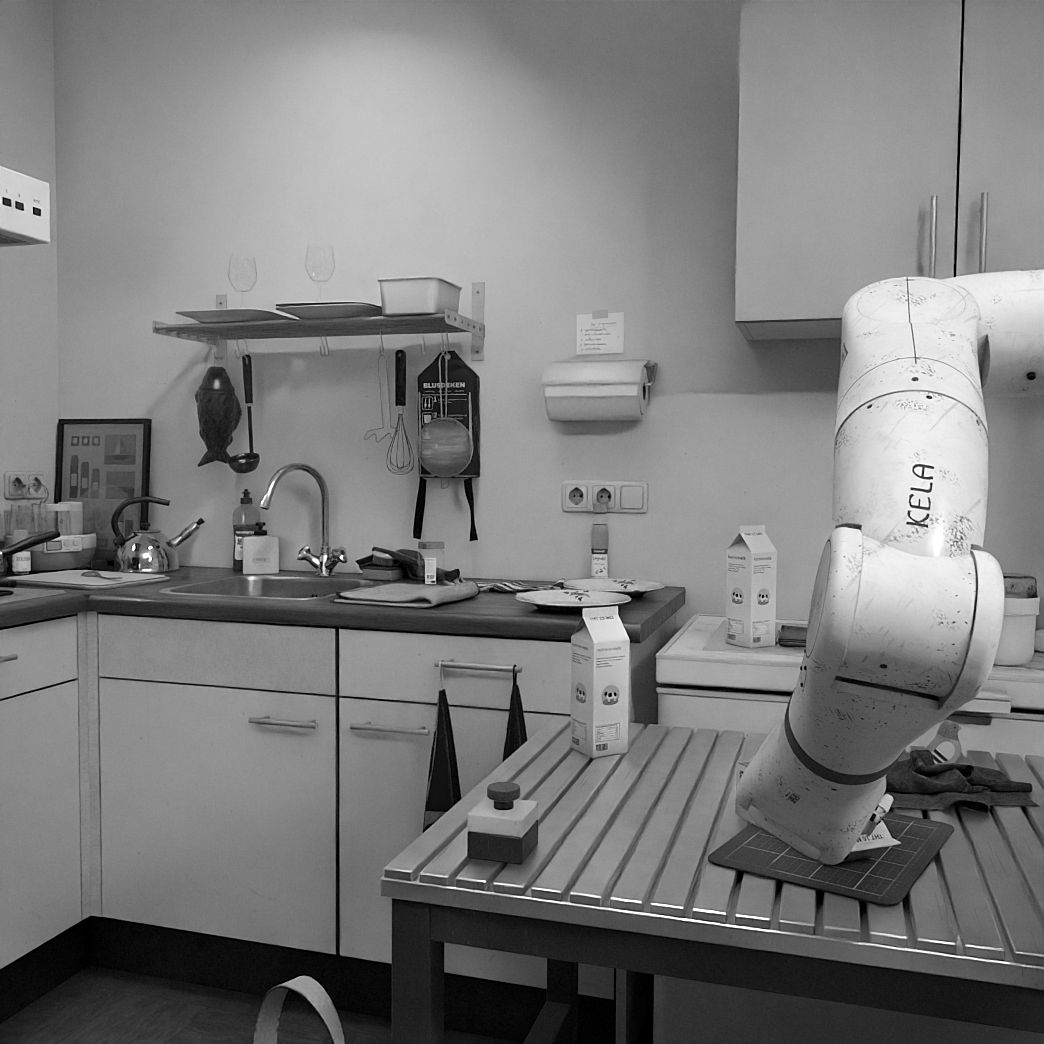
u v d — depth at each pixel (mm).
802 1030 1856
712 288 2444
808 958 1042
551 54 2530
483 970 2068
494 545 2637
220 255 2828
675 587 2503
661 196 2469
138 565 2721
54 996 2276
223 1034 2130
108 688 2301
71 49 2937
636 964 1095
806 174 2056
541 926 1124
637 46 2468
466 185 2611
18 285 2849
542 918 1112
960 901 1088
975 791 1428
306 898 2179
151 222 2888
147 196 2887
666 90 2453
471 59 2591
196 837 2252
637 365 2424
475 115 2595
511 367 2600
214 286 2839
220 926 2245
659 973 1088
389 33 2652
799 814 776
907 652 549
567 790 1479
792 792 758
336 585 2616
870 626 550
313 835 2167
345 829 2144
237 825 2220
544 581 2601
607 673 1613
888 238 2017
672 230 2465
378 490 2724
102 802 2321
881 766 672
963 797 1383
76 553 2756
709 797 1424
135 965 2380
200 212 2840
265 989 2280
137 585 2463
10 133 2809
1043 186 1933
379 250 2690
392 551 2622
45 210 2274
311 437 2774
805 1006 1853
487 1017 2127
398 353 2591
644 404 2447
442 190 2631
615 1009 2045
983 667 540
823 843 783
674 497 2496
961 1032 1777
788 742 712
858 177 2028
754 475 2437
